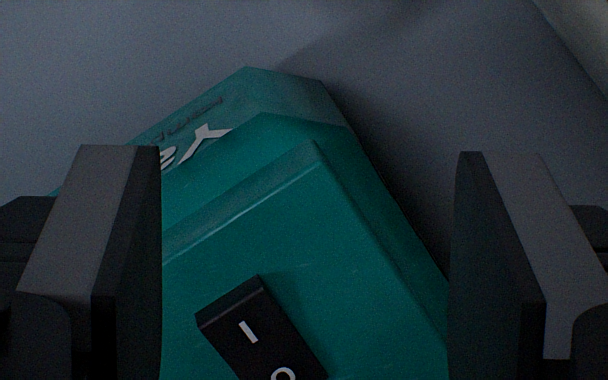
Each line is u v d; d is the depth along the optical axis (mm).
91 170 120
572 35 351
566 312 96
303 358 314
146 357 120
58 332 87
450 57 396
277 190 305
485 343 112
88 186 116
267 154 326
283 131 328
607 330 89
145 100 390
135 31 383
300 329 315
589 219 123
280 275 310
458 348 128
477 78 399
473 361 118
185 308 310
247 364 313
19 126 388
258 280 307
